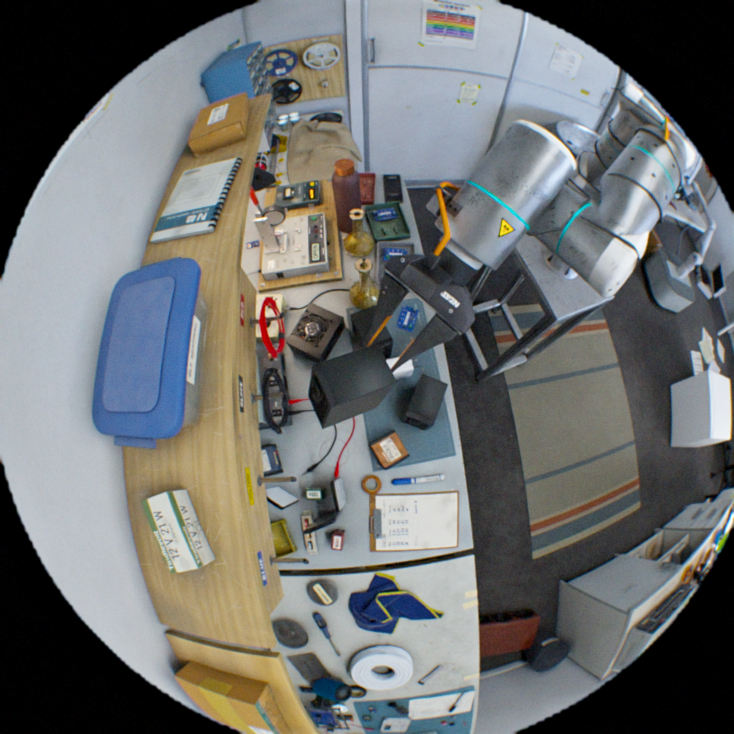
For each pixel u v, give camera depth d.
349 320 0.897
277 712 0.254
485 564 1.495
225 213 0.503
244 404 0.475
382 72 1.178
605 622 0.872
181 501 0.351
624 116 0.308
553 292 0.924
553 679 0.894
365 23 0.811
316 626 0.674
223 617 0.329
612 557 1.454
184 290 0.356
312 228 0.910
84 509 0.263
